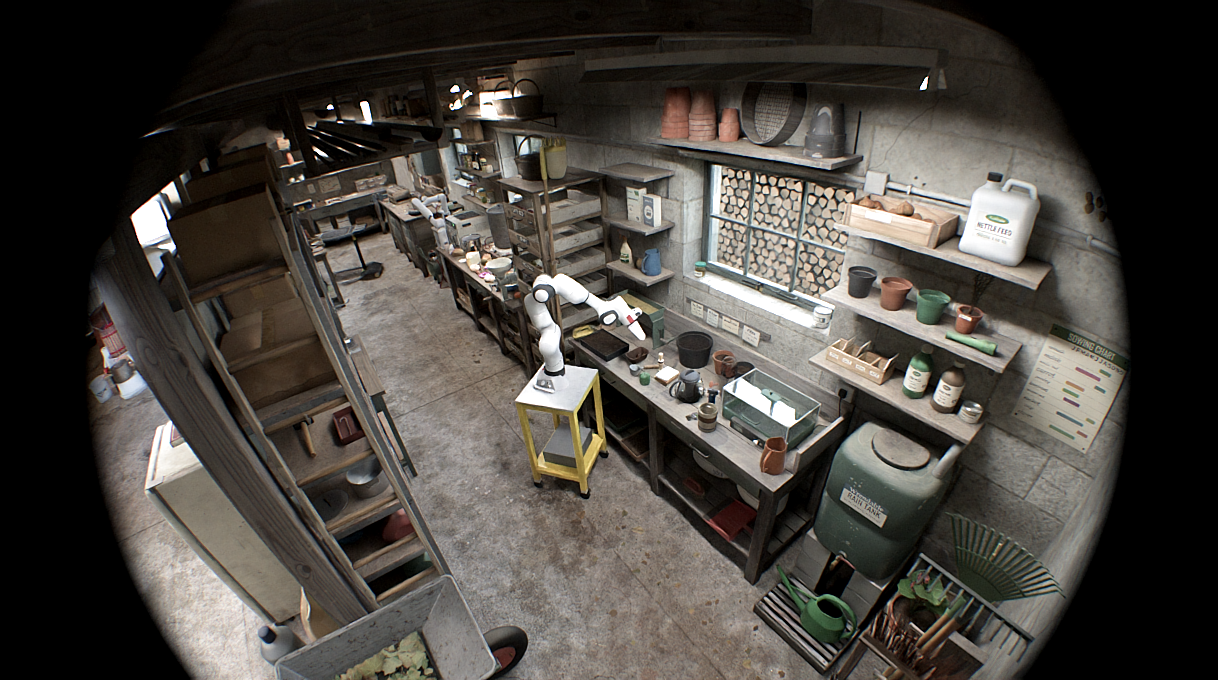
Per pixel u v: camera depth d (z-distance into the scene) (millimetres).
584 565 2653
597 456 3376
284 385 1608
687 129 2169
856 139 1651
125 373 4447
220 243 1291
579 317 3500
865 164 1674
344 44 862
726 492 2769
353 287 6544
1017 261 1234
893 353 1882
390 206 6856
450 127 5624
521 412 2763
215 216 1252
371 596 1984
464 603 1906
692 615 2353
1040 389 1421
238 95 1357
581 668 2168
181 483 1748
